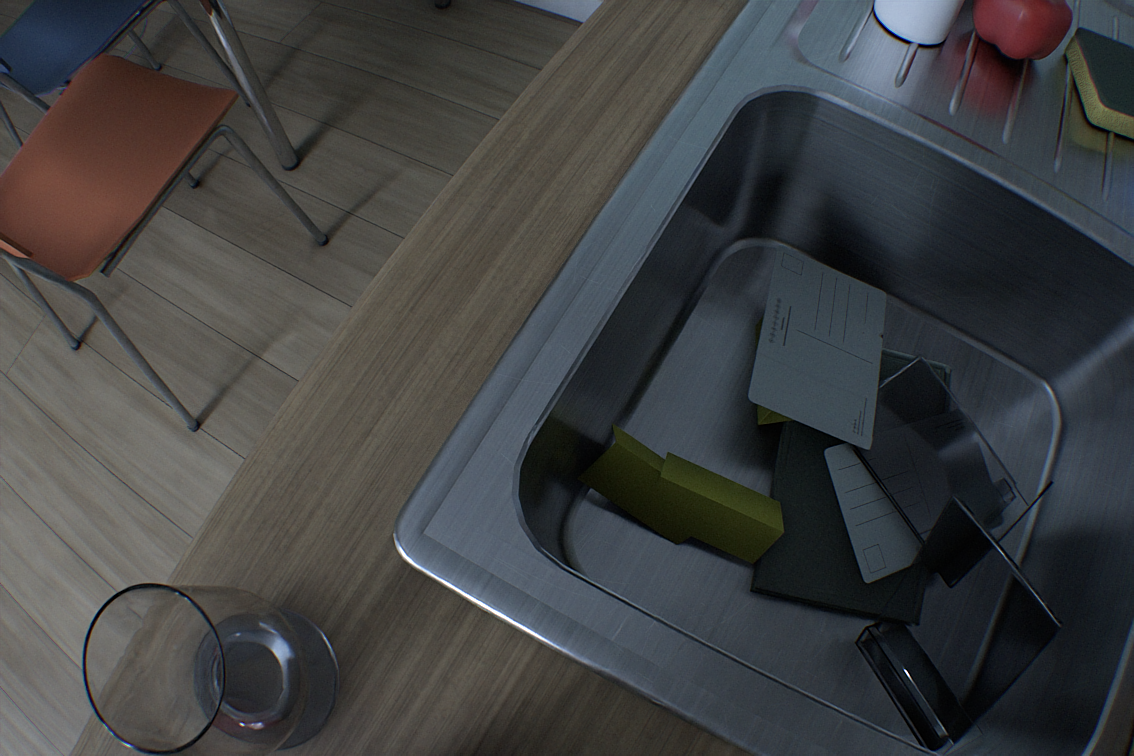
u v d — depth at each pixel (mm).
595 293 432
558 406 419
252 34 1793
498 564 377
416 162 1589
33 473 1353
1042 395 580
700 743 343
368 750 346
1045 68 510
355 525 389
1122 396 483
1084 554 442
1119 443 460
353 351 426
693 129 475
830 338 553
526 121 484
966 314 582
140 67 1159
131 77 1142
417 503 388
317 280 1488
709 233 572
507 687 357
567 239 449
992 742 419
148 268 1523
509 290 437
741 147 530
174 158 1046
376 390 417
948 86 498
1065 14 450
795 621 524
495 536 383
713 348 605
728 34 507
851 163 524
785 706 345
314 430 409
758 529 494
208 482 1337
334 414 412
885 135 485
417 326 431
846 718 341
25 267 880
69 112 1120
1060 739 354
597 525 556
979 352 597
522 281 439
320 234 1487
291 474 400
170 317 1473
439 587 376
